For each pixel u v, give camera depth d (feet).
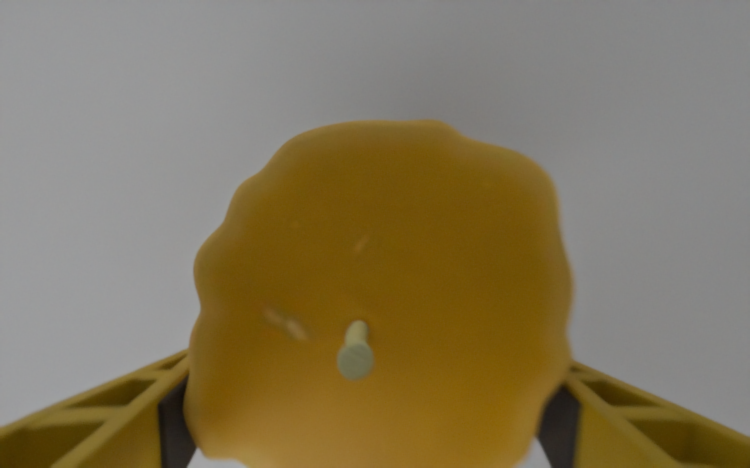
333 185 0.243
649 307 0.647
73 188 0.679
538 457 0.652
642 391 0.249
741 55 0.644
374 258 0.243
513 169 0.240
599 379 0.267
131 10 0.677
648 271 0.647
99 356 0.677
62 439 0.207
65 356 0.678
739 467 0.205
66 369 0.678
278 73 0.668
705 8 0.646
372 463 0.242
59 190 0.680
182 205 0.673
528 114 0.654
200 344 0.246
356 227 0.243
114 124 0.677
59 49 0.680
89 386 0.677
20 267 0.681
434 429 0.241
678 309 0.646
